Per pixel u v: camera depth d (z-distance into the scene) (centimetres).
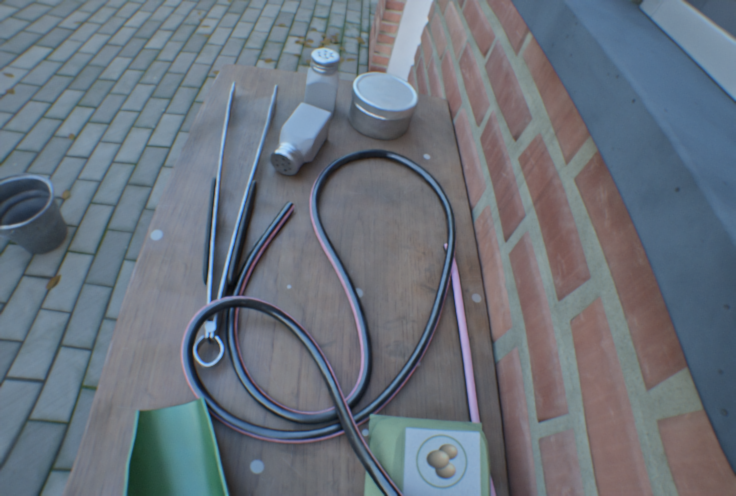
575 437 27.8
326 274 43.2
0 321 98.6
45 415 89.0
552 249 34.7
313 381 36.4
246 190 44.1
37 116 144.9
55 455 84.9
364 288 43.3
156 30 198.9
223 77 58.8
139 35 192.7
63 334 102.0
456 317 43.1
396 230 48.8
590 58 24.7
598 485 24.0
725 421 13.5
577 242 31.5
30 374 93.1
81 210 125.8
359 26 244.2
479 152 54.3
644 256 23.8
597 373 26.7
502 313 42.4
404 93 56.2
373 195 51.2
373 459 27.6
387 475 26.4
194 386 32.2
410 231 49.2
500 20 49.5
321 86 52.9
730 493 16.0
